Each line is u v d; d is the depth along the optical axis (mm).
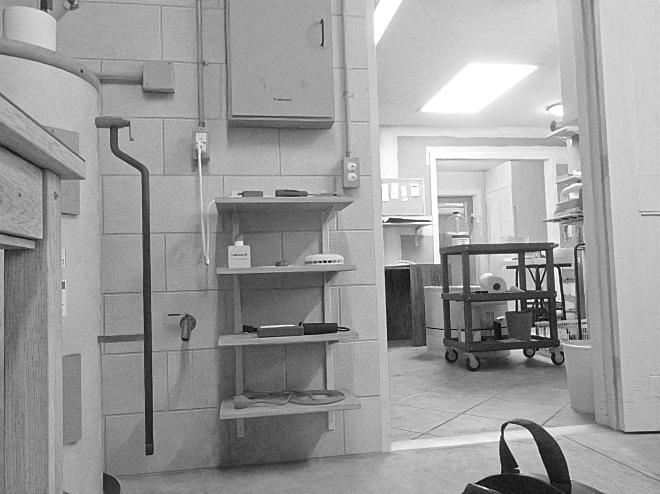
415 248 6157
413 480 1634
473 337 3686
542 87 5115
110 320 1773
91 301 1410
